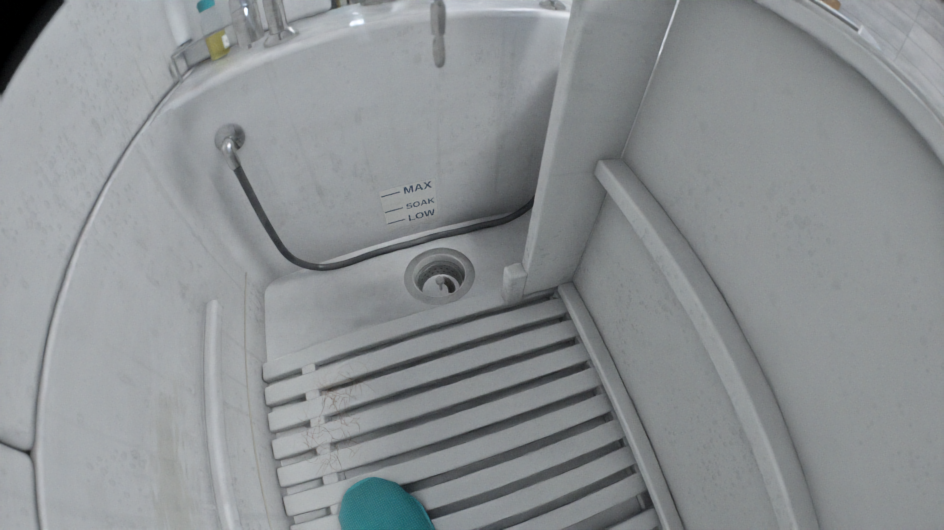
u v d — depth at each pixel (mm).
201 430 306
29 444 66
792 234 192
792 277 205
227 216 429
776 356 242
